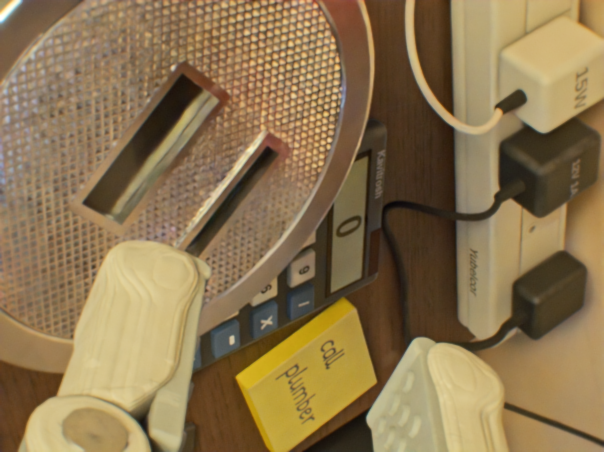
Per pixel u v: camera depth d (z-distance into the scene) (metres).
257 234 0.323
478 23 0.574
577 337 0.842
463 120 0.631
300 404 0.683
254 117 0.298
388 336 0.723
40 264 0.281
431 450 0.143
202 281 0.149
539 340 0.888
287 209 0.325
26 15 0.241
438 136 0.645
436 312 0.742
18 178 0.263
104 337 0.134
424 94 0.567
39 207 0.271
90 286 0.295
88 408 0.121
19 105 0.253
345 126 0.321
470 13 0.575
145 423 0.130
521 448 0.992
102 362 0.130
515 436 0.991
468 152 0.642
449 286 0.734
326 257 0.617
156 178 0.290
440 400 0.150
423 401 0.150
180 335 0.138
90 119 0.267
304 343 0.656
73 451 0.116
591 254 0.782
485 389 0.154
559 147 0.605
